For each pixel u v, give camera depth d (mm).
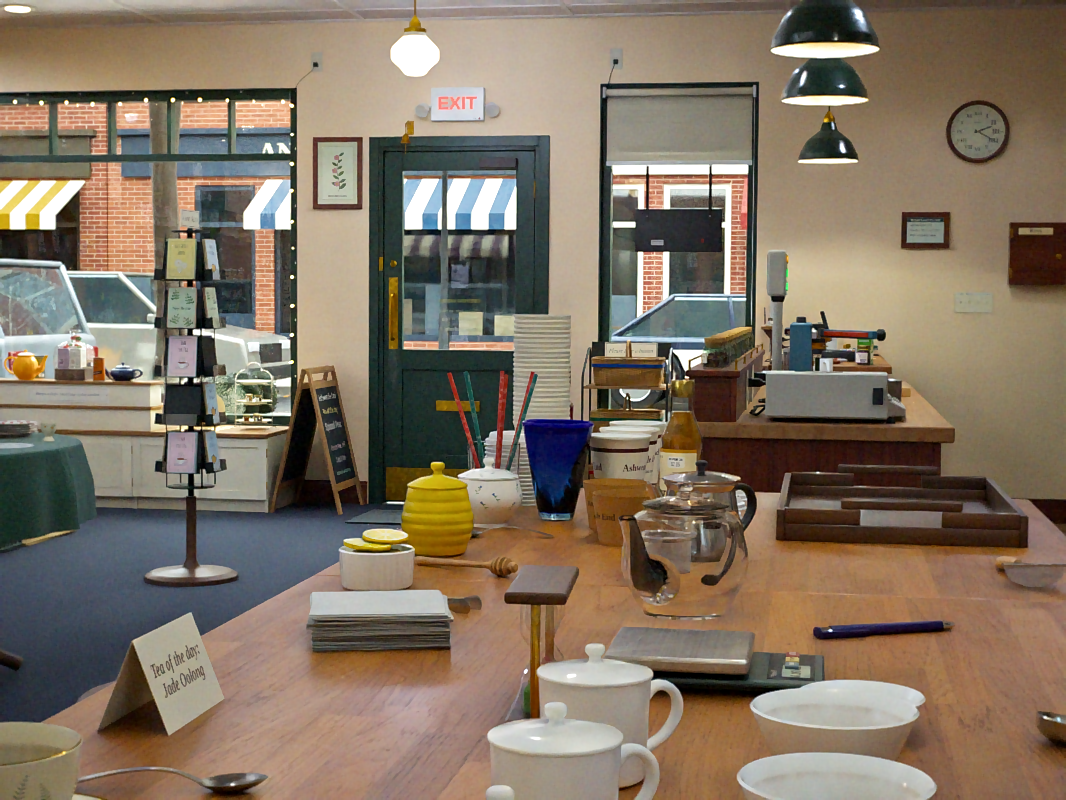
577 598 1719
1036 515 2415
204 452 7194
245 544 8332
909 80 9353
